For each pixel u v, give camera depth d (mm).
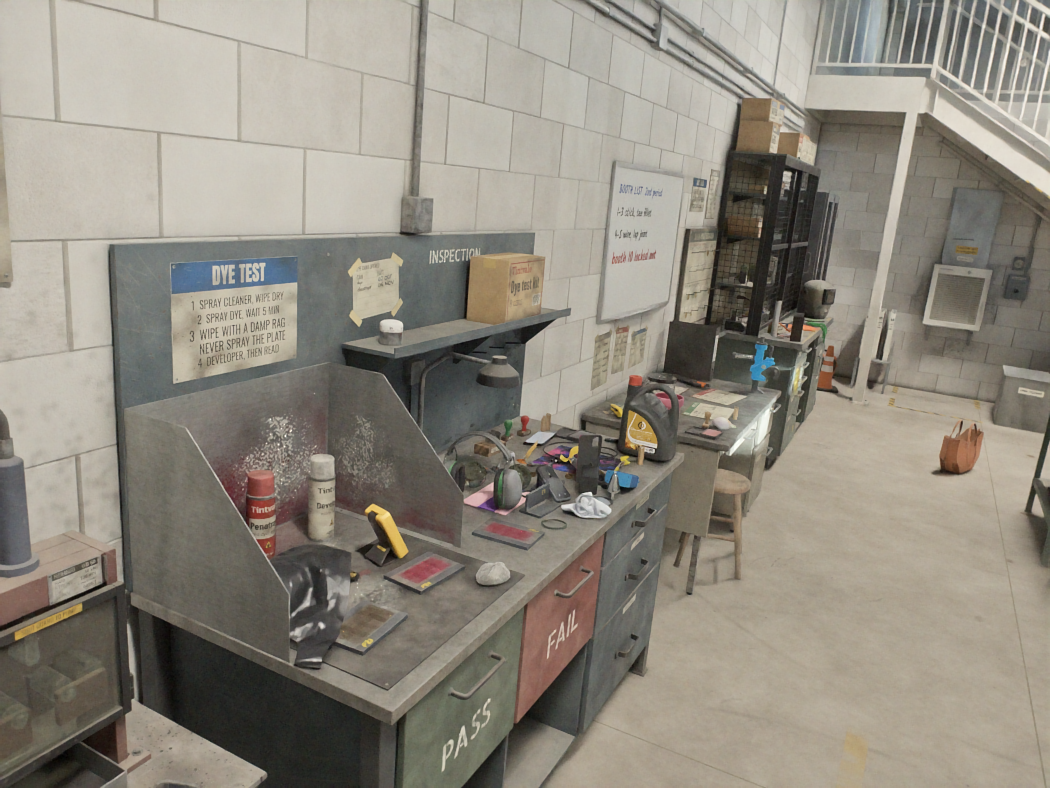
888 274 8492
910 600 3813
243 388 1810
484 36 2462
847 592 3843
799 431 6574
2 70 1255
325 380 2058
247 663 1589
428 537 2006
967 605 3807
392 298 2251
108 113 1428
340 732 1498
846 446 6261
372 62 2030
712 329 4599
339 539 1960
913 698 3029
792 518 4710
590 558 2187
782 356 5356
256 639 1484
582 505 2200
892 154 8265
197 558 1521
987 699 3059
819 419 7007
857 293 8672
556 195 3121
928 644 3427
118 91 1437
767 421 4449
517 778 2245
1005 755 2738
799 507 4894
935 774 2618
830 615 3610
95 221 1445
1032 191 7683
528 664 1920
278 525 2001
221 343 1728
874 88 7178
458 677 1590
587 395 3828
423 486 1988
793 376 5369
